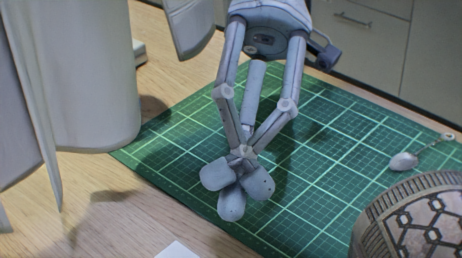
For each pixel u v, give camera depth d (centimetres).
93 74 47.6
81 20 44.1
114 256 56.3
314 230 56.4
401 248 41.1
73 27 44.5
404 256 40.5
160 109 74.5
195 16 54.5
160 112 74.0
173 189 62.4
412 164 62.0
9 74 46.1
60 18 44.2
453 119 197.1
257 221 57.9
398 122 68.4
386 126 68.0
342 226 56.5
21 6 39.7
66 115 50.9
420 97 203.3
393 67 205.1
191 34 55.3
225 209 45.8
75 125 51.4
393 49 200.4
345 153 64.8
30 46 41.5
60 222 60.4
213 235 57.4
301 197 60.0
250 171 45.5
